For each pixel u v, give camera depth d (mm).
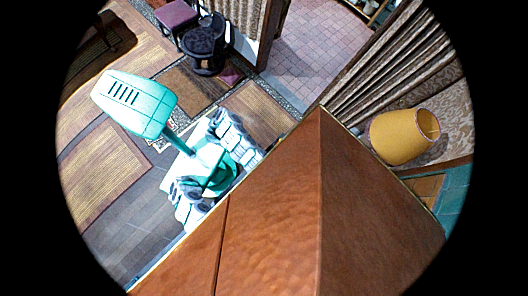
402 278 194
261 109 2317
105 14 2433
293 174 283
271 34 1907
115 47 2216
